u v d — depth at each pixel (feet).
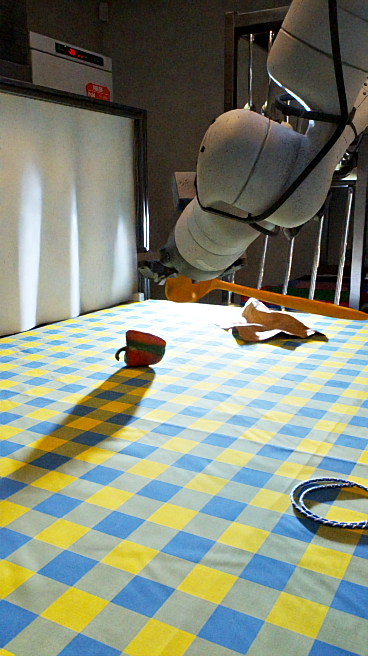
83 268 5.758
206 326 5.152
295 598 1.669
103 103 5.442
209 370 3.853
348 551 1.888
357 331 4.936
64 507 2.164
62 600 1.666
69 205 5.359
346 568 1.802
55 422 2.979
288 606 1.637
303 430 2.862
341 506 2.162
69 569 1.804
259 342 4.582
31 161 4.901
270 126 1.417
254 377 3.700
